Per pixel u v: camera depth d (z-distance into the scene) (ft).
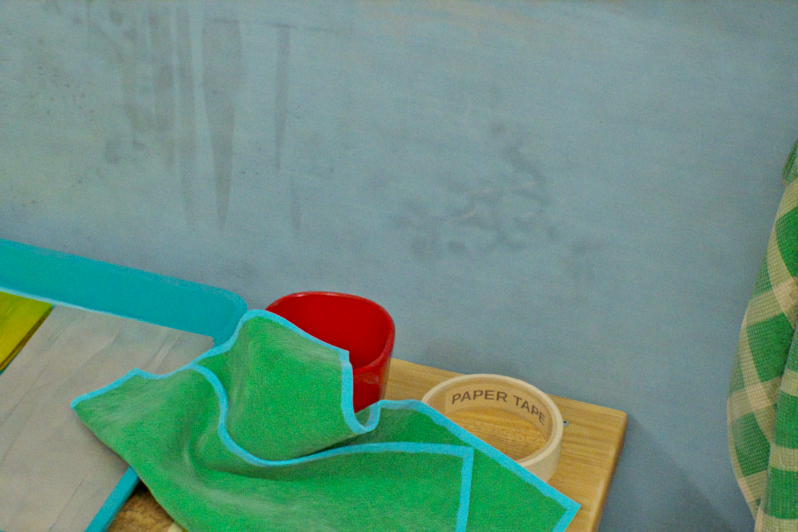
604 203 3.002
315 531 2.867
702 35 2.753
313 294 3.059
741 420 2.815
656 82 2.830
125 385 3.192
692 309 3.074
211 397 3.056
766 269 2.667
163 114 3.206
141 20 3.096
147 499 2.970
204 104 3.161
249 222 3.292
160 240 3.395
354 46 2.980
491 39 2.884
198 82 3.136
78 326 3.359
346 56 2.998
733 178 2.889
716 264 3.001
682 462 3.291
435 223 3.148
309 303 3.068
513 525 2.940
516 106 2.945
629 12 2.771
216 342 3.186
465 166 3.052
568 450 3.136
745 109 2.805
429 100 2.995
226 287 3.411
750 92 2.784
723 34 2.740
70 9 3.134
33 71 3.247
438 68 2.951
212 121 3.178
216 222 3.319
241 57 3.072
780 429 2.672
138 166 3.301
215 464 2.972
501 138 2.993
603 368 3.219
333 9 2.950
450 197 3.103
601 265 3.082
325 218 3.226
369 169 3.125
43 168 3.384
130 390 3.170
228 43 3.063
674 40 2.774
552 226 3.067
